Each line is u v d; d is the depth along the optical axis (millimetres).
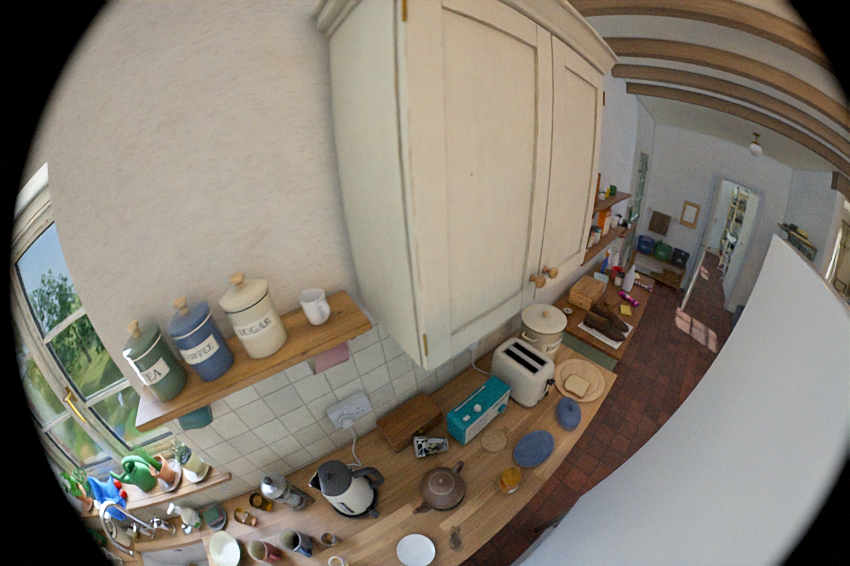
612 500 373
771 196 1551
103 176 145
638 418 1620
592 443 1532
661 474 250
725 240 4068
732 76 532
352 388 767
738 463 90
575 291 1583
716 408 204
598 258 2187
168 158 255
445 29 251
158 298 314
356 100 351
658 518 159
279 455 639
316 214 525
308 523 535
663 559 84
